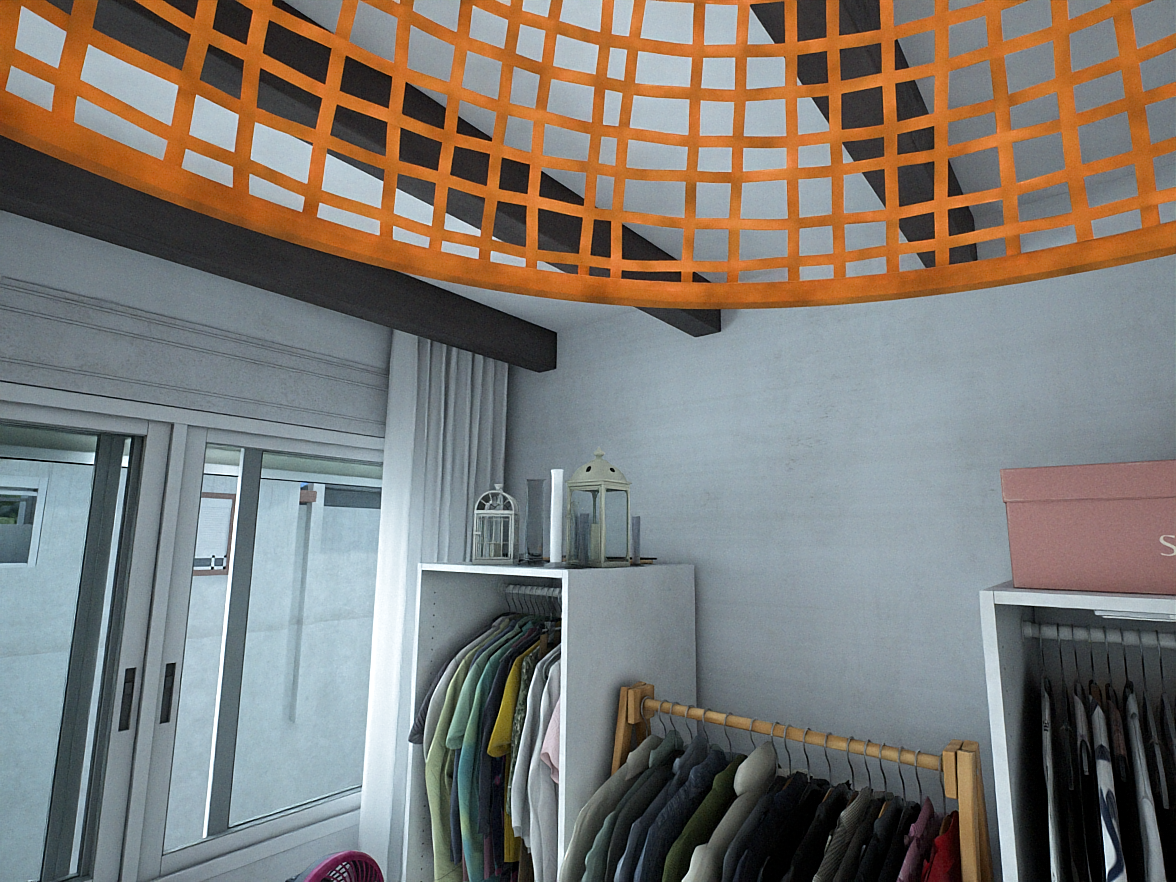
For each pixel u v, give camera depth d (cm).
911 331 161.6
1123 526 90.9
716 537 189.4
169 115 120.7
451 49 103.8
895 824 112.9
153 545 164.0
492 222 32.7
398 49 29.8
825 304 34.0
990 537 145.0
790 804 122.8
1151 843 80.1
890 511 159.3
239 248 154.2
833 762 160.4
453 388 225.9
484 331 214.3
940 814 121.5
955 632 147.0
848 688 160.3
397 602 202.5
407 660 205.7
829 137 34.0
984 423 148.6
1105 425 134.3
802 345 179.8
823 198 147.5
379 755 195.5
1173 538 87.3
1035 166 134.2
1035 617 133.1
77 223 132.7
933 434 155.3
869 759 155.2
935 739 146.8
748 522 183.4
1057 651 130.0
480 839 161.8
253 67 26.4
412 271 30.4
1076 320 139.9
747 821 117.7
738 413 189.9
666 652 172.3
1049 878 112.1
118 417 160.8
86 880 147.9
